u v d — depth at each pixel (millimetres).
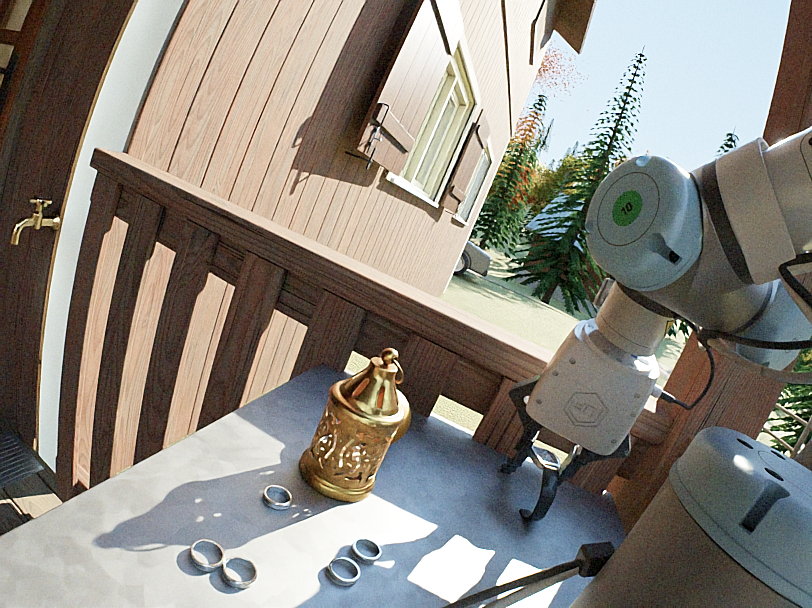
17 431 999
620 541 424
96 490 229
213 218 630
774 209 132
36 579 148
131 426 1143
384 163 2003
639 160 186
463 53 2555
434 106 2963
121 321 706
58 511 196
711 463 99
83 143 821
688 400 478
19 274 927
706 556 84
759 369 168
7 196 929
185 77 833
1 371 1003
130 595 175
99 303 873
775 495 81
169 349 679
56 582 155
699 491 98
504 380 548
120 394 734
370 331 608
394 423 344
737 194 145
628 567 109
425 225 3823
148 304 1047
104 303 889
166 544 222
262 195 1357
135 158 766
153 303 1065
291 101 1258
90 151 815
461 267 10689
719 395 447
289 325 2015
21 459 920
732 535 81
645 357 350
